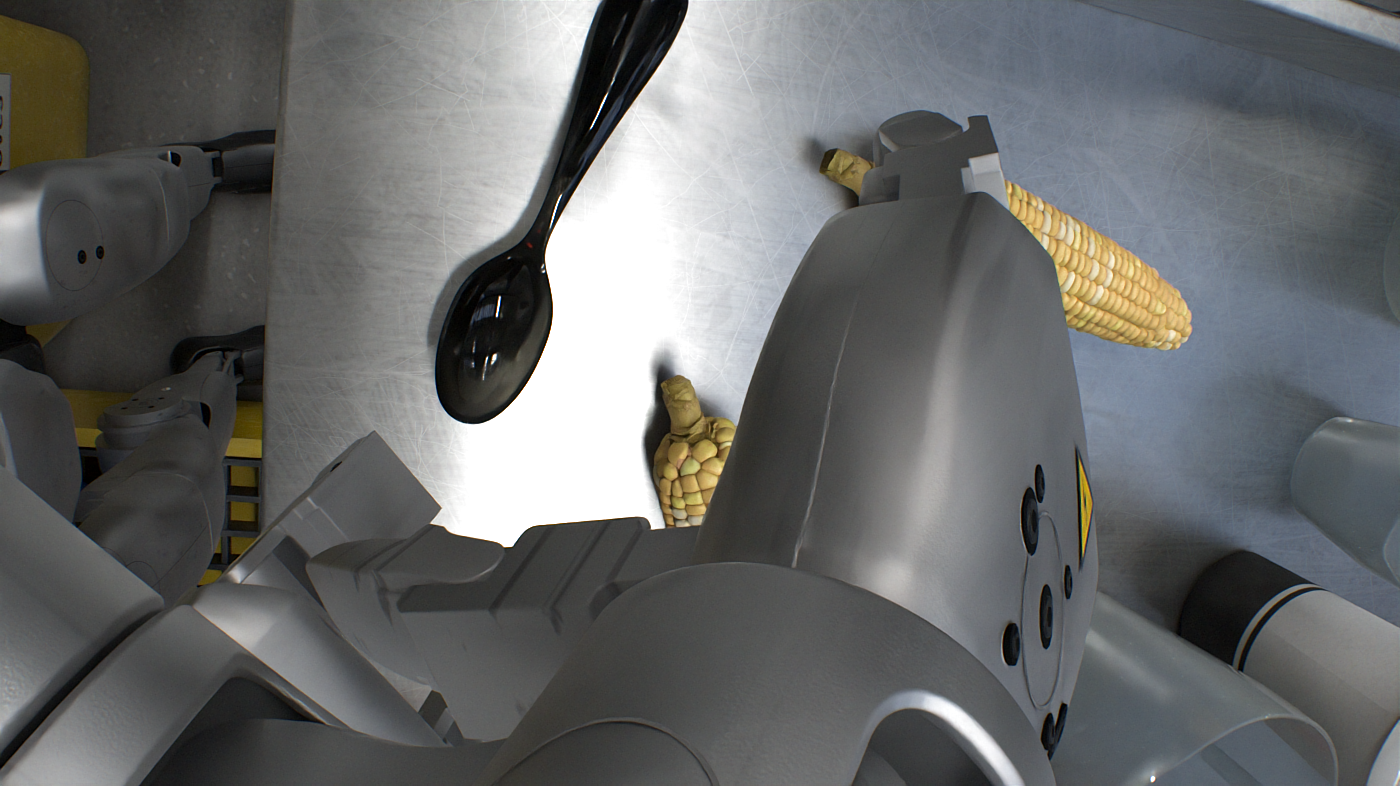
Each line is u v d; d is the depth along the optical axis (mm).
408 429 416
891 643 96
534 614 145
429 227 395
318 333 396
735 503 124
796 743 85
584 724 90
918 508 113
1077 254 415
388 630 173
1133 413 498
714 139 411
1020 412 127
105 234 594
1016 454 123
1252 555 537
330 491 229
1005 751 95
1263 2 353
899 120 232
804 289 145
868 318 131
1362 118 484
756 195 422
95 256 585
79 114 1085
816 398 126
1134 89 448
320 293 392
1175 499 521
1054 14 429
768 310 438
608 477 442
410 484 252
